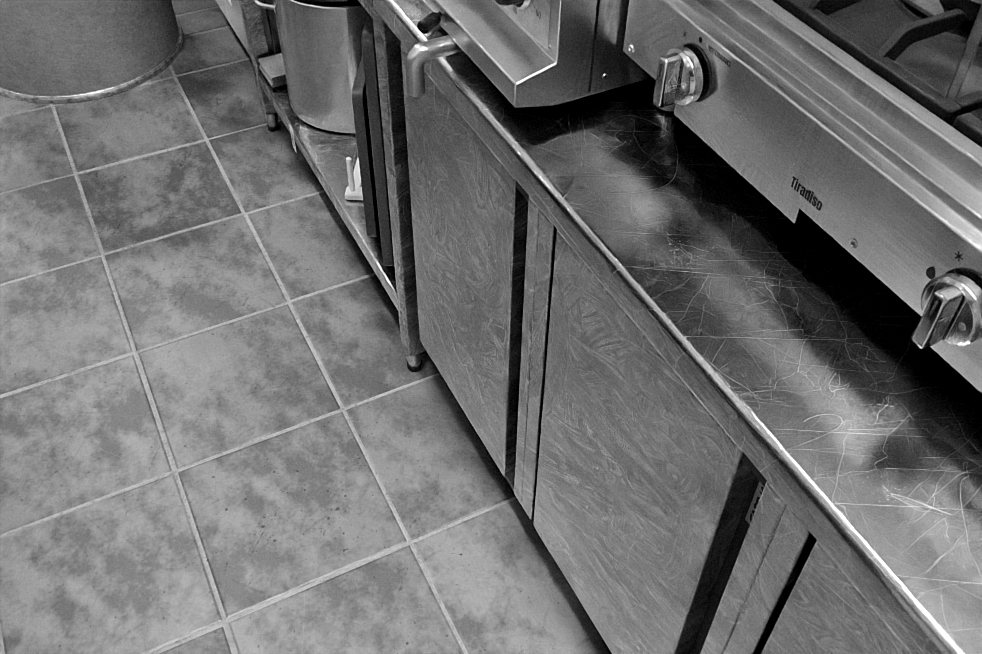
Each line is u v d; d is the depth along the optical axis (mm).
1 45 2494
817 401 816
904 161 758
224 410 1883
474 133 1196
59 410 1881
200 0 2994
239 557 1661
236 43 2822
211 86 2666
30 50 2491
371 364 1967
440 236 1463
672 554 1069
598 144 1066
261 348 1996
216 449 1818
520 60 1051
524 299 1227
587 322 1073
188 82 2679
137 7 2562
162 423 1861
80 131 2515
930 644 682
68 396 1905
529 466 1437
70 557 1660
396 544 1681
